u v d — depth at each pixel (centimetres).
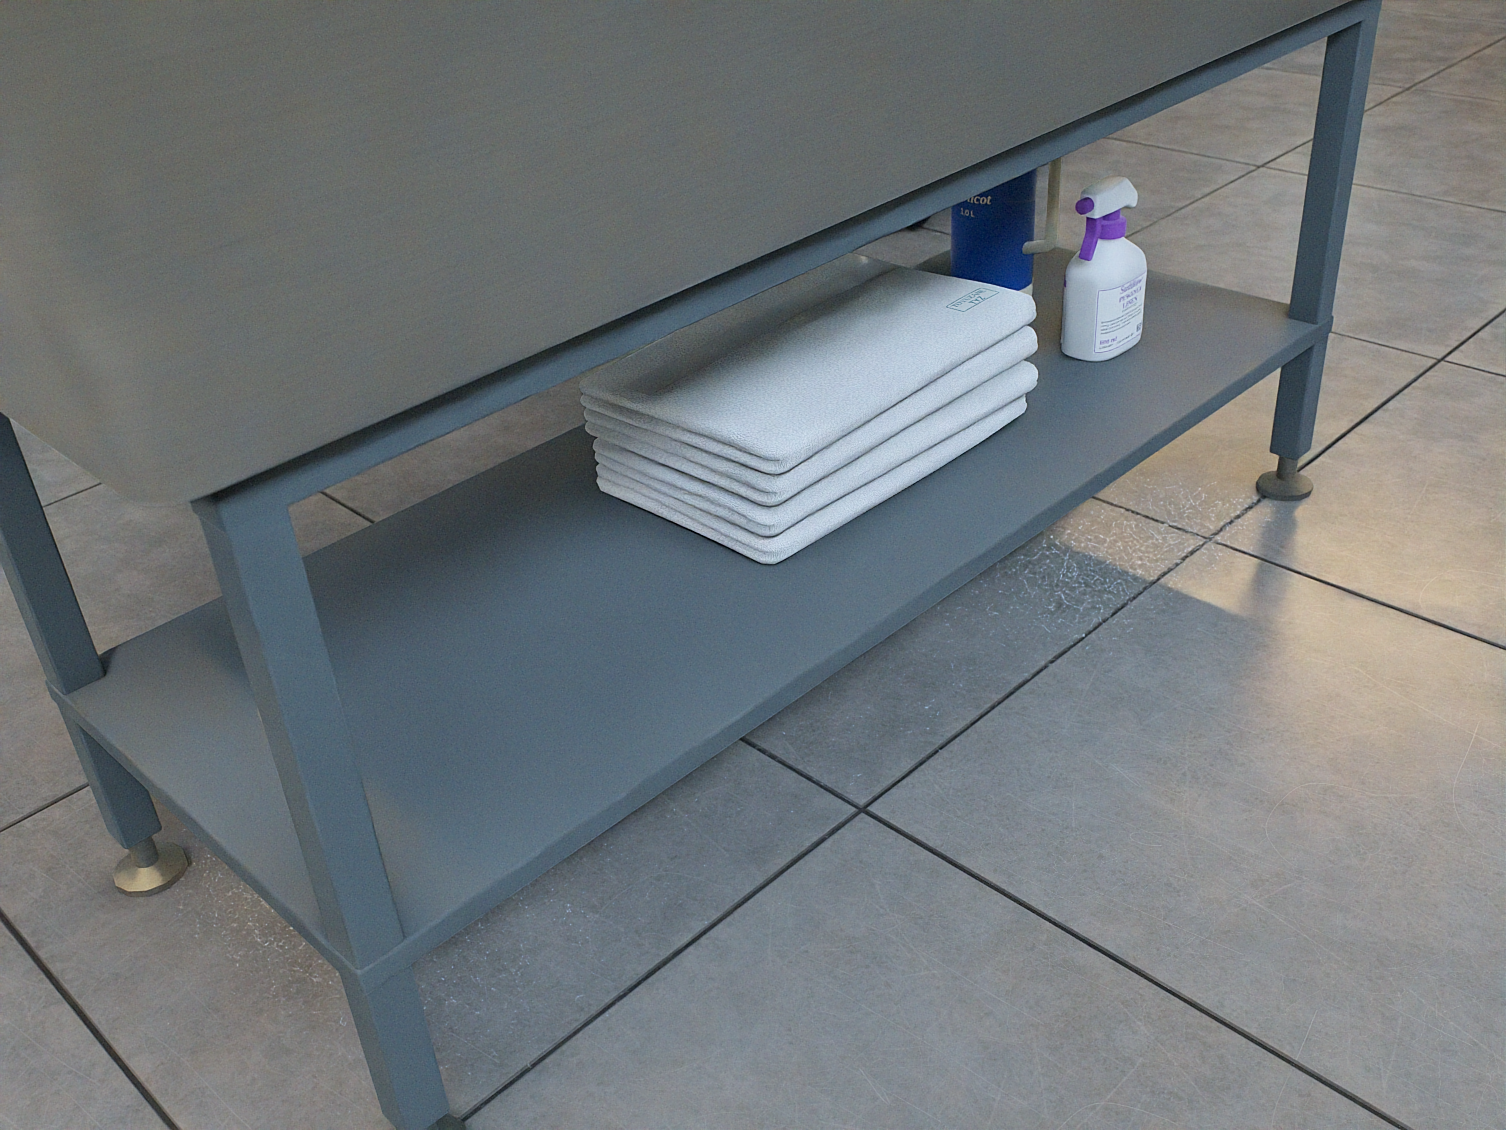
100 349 65.1
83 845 139.3
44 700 159.2
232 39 62.1
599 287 85.1
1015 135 108.8
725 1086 111.6
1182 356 160.3
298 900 99.7
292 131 66.2
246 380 70.8
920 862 129.9
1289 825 130.7
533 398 213.7
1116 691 148.1
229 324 68.7
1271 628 155.2
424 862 102.0
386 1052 98.4
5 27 55.6
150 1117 112.8
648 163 83.1
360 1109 112.0
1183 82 127.3
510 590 130.2
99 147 60.3
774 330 141.3
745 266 96.9
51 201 60.1
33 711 157.6
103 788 126.9
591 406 136.2
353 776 88.1
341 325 73.3
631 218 84.3
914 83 97.1
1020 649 155.1
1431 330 212.6
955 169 105.5
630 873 131.2
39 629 117.9
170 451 69.8
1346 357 207.1
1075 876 127.2
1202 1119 106.5
